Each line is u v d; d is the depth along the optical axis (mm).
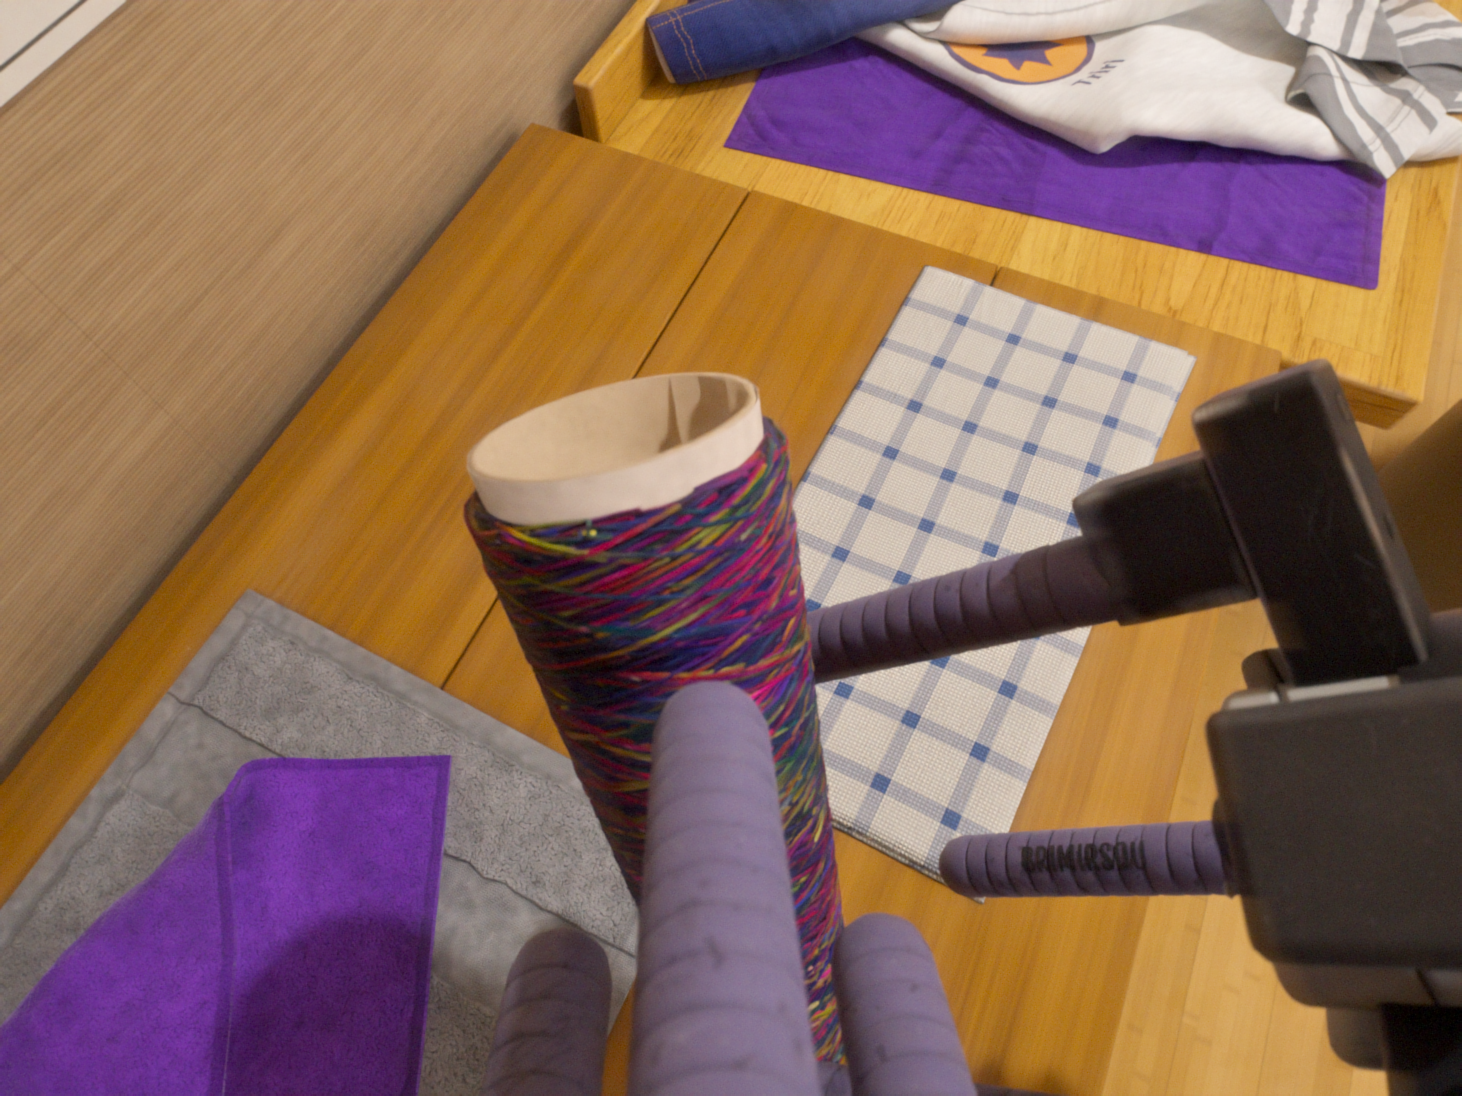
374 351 440
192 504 400
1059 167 549
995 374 420
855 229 466
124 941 307
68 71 287
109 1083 282
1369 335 487
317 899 321
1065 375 418
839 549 382
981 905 319
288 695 359
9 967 316
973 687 352
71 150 297
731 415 171
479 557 387
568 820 334
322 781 340
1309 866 110
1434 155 534
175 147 330
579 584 140
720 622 147
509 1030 129
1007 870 240
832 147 564
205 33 325
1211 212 529
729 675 152
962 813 331
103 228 317
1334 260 510
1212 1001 1088
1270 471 136
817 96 585
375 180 430
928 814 331
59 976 299
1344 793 109
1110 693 352
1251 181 539
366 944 315
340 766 343
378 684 360
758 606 152
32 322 306
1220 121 528
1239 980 1097
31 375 312
